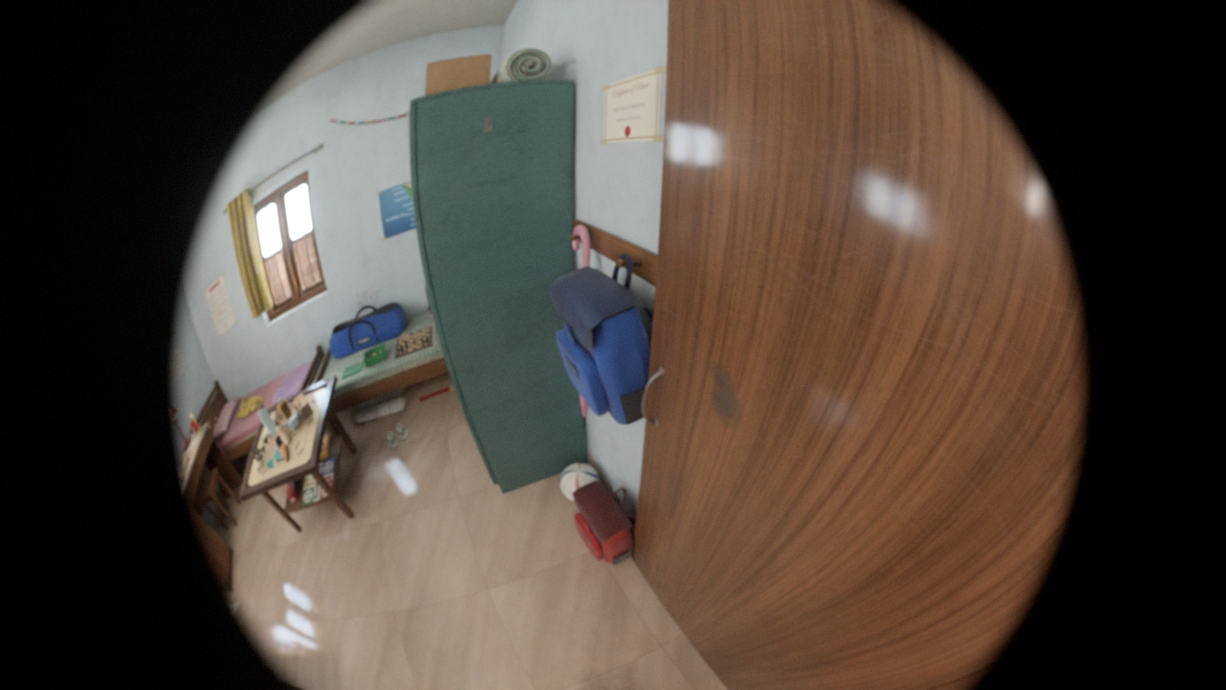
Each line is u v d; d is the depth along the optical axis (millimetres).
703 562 780
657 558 1106
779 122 270
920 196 169
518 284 1143
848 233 264
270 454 962
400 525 1425
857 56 130
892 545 277
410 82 1251
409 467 1761
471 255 985
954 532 188
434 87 598
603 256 1015
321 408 1303
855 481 334
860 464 324
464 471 1801
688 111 383
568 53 742
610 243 911
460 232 917
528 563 1397
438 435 2006
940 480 214
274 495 1222
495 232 986
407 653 842
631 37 484
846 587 352
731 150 355
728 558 661
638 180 722
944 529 203
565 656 1029
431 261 914
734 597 675
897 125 148
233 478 1007
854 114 184
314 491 1226
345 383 1721
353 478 1594
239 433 1090
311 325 1864
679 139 429
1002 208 87
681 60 332
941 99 84
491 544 1452
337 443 1568
